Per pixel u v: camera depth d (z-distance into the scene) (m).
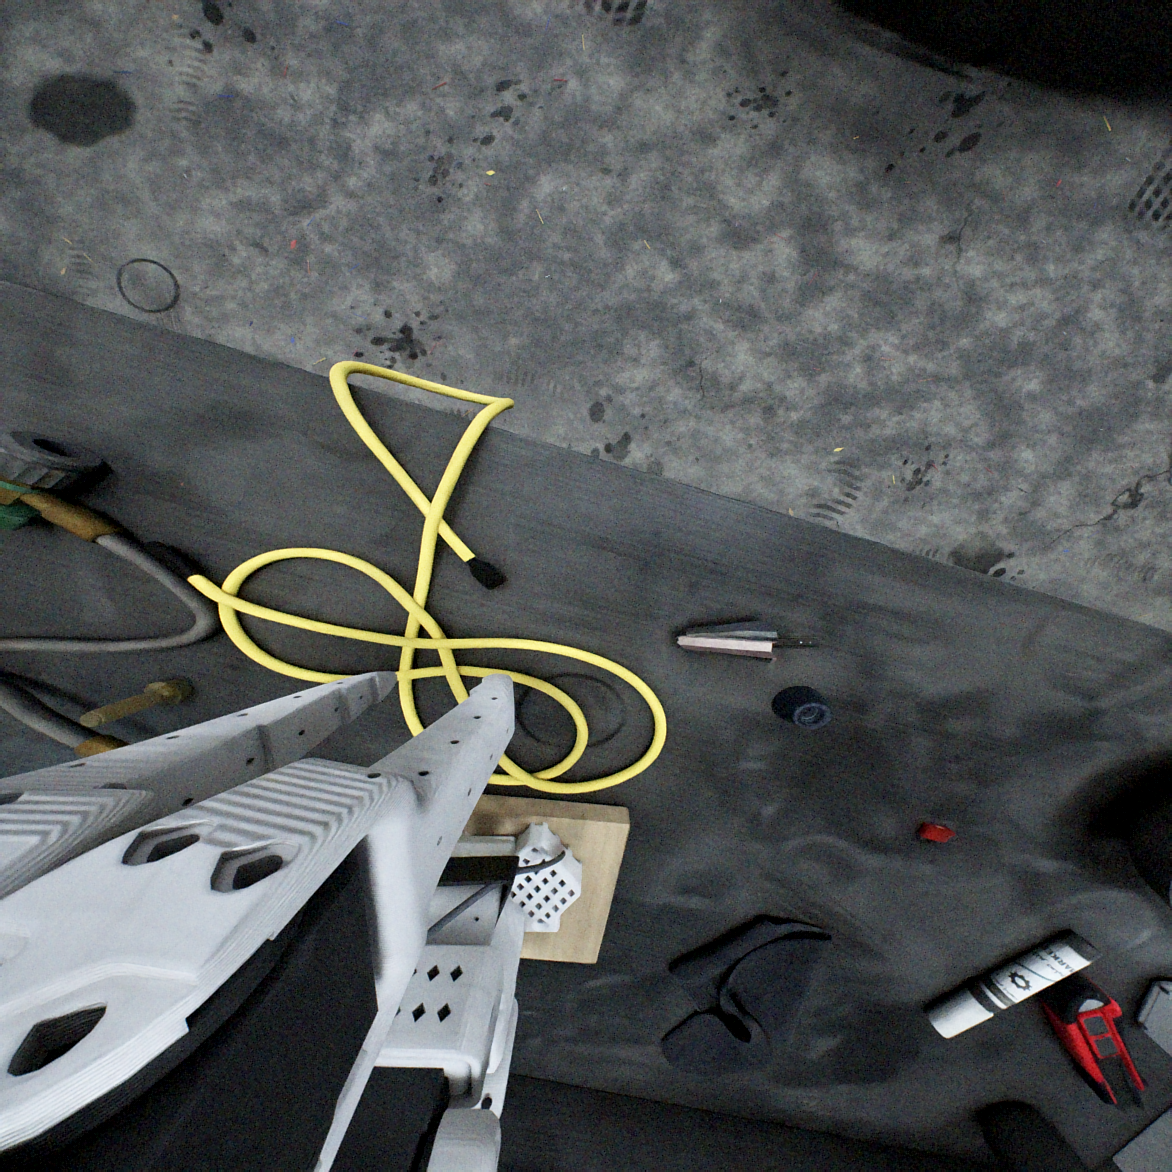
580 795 0.222
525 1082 0.278
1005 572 1.096
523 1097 0.271
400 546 0.187
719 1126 0.284
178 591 0.183
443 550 0.188
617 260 0.915
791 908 0.242
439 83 0.836
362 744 0.214
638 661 0.202
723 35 0.816
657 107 0.845
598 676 0.204
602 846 0.210
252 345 0.960
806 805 0.224
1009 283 0.925
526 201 0.887
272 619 0.188
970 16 0.808
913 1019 0.267
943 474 1.032
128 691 0.207
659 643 0.199
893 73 0.831
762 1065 0.260
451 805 0.054
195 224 0.899
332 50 0.823
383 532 0.186
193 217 0.895
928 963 0.254
